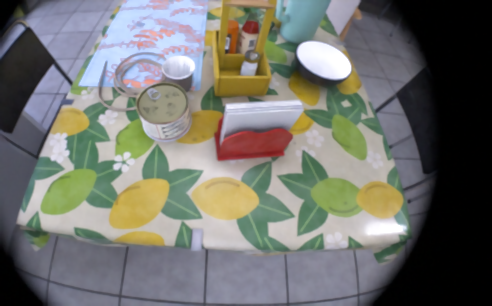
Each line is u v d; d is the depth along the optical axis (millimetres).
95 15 1974
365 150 426
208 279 916
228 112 307
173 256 961
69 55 1655
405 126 1393
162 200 364
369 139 441
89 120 443
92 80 501
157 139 423
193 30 613
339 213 359
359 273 921
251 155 406
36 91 1451
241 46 499
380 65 1734
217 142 418
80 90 486
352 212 360
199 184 380
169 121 368
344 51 598
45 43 1751
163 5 687
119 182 377
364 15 2215
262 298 878
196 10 673
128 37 590
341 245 331
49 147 407
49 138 418
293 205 366
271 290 895
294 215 357
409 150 1289
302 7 502
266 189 379
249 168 399
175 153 410
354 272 925
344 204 367
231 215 355
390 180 392
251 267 946
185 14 658
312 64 540
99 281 887
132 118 449
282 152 412
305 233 342
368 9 2234
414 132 601
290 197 373
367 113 478
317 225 349
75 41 1754
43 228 329
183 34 601
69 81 840
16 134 812
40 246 428
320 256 969
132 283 893
